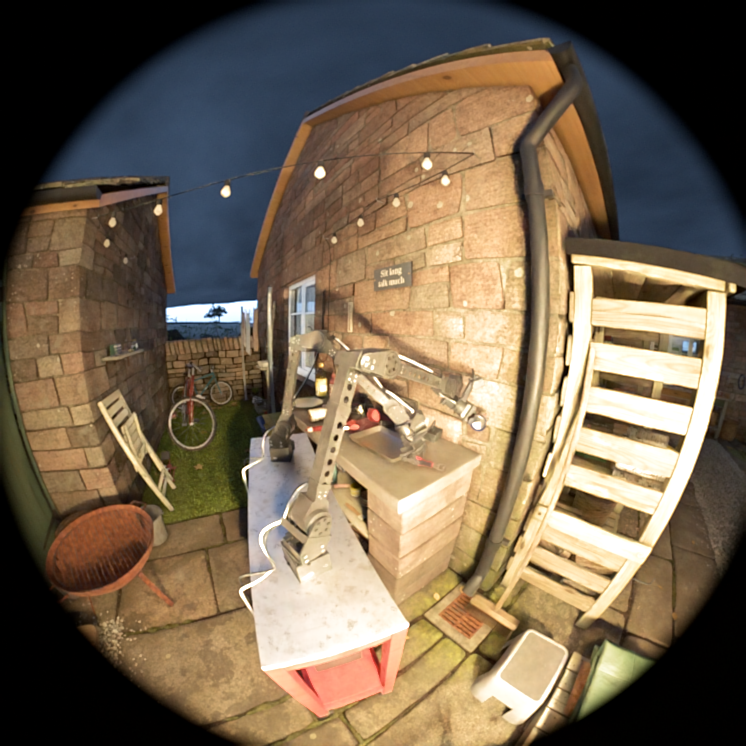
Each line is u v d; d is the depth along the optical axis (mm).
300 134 2296
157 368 2823
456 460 998
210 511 1527
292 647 277
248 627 741
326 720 376
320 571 467
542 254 682
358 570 492
